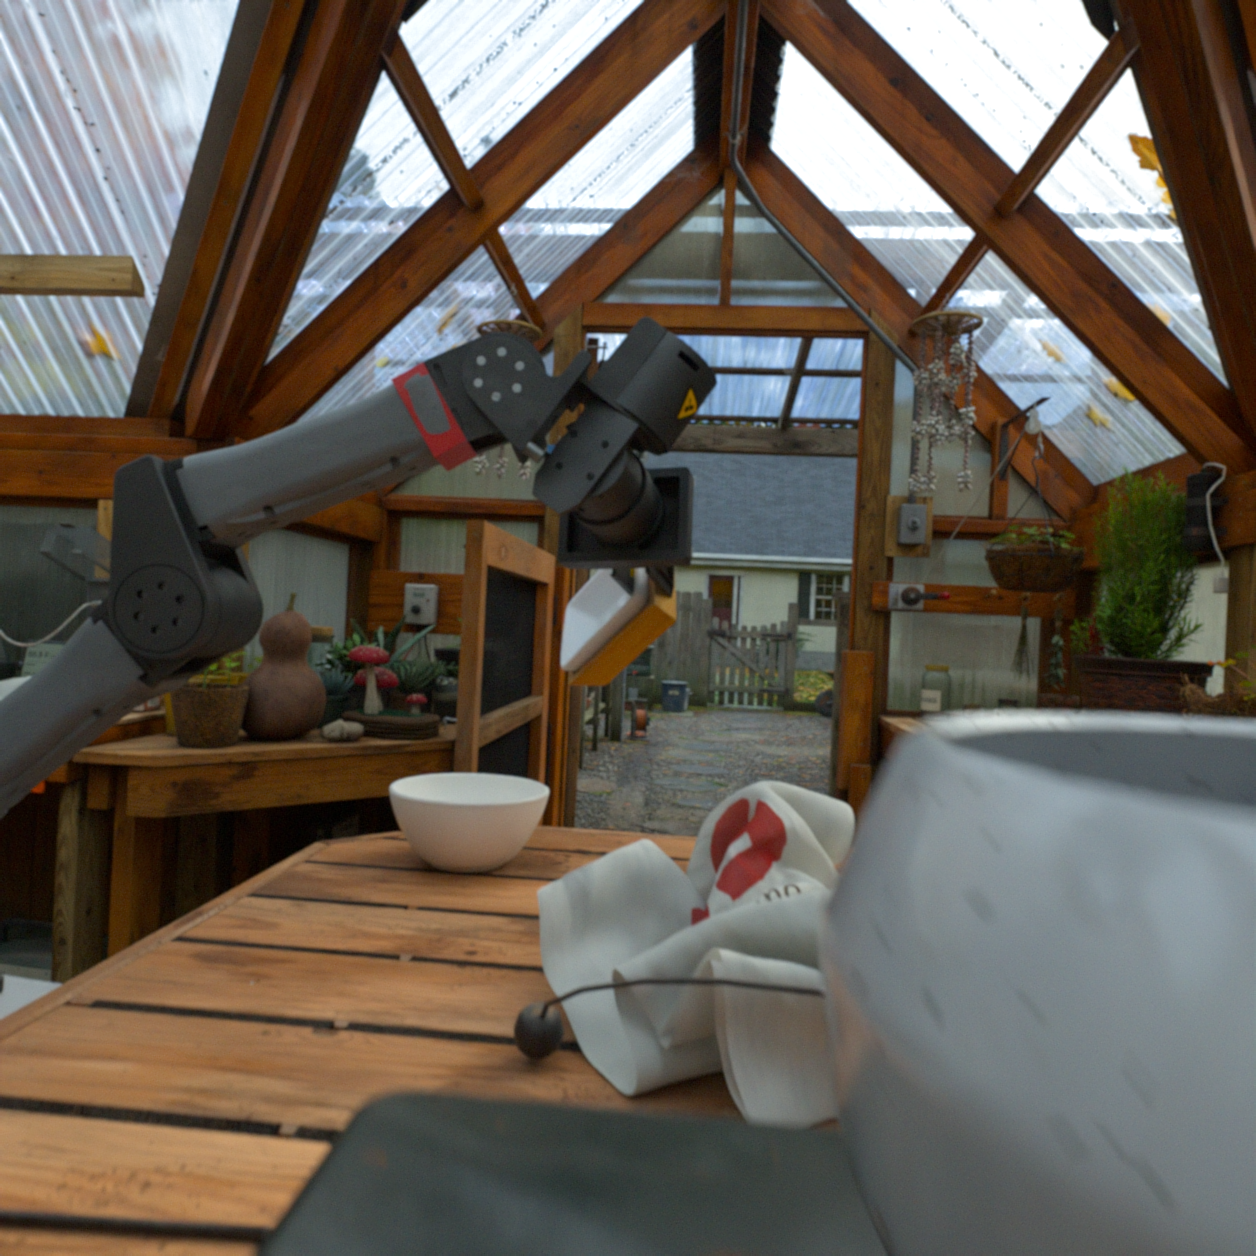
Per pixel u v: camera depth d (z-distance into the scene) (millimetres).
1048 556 2283
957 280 2304
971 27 1769
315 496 558
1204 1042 50
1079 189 1844
